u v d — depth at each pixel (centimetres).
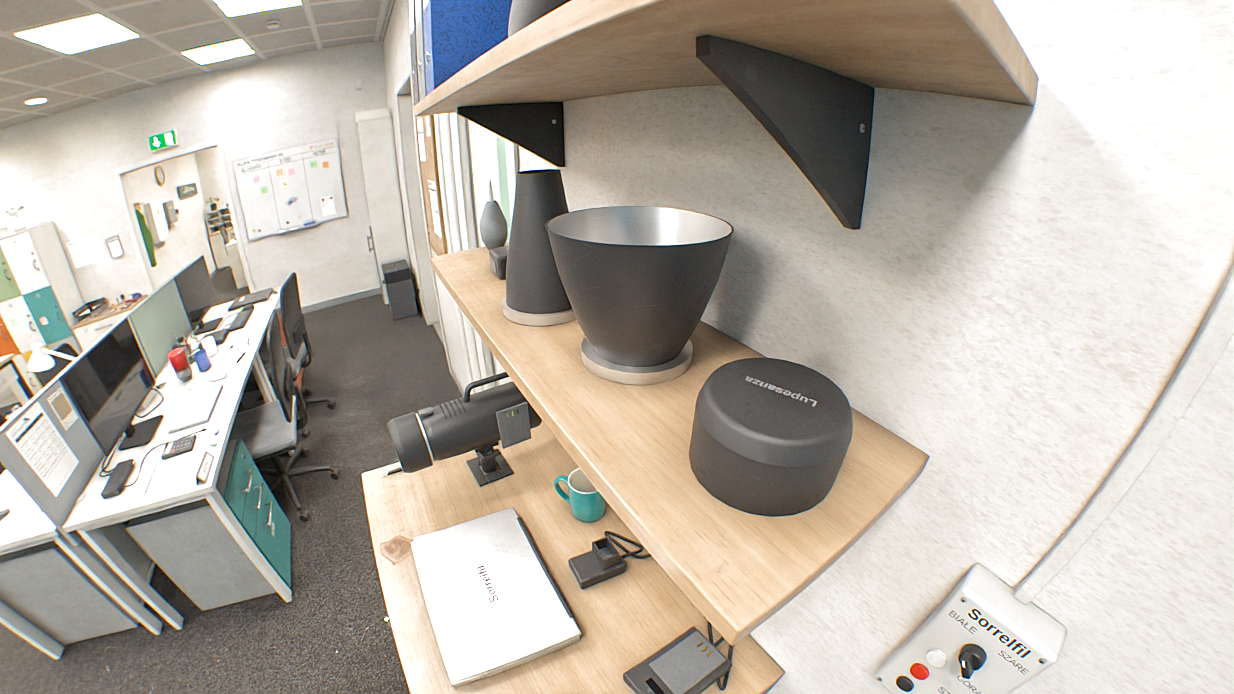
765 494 27.4
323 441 242.8
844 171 29.6
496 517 85.9
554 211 52.5
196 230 571.2
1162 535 14.1
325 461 226.8
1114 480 16.7
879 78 23.5
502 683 56.8
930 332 30.3
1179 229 12.0
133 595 116.2
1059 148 17.2
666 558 26.5
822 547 25.3
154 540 106.6
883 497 28.4
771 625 57.9
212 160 593.2
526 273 54.4
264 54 285.1
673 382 44.2
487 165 186.0
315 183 385.7
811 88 24.4
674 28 18.5
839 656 45.3
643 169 59.9
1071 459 20.3
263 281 395.5
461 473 101.3
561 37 21.3
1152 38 10.2
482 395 94.0
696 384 43.7
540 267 53.9
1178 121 10.6
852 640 43.1
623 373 43.5
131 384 125.0
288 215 383.3
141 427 128.9
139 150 264.8
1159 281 13.6
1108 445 17.7
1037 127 18.0
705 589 23.6
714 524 28.1
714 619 22.8
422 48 56.1
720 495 29.8
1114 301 16.4
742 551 25.9
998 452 26.0
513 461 105.5
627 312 38.6
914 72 19.0
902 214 30.0
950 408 29.7
